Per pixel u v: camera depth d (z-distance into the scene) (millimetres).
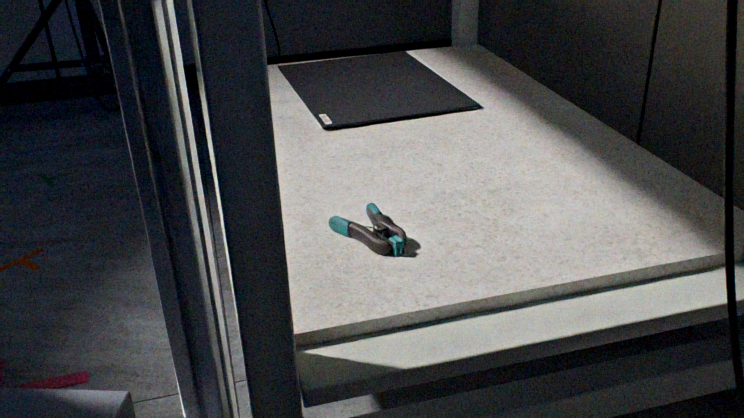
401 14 2282
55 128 1895
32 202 1505
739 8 1143
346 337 747
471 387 966
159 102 526
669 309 776
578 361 1008
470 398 813
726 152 511
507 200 977
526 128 1212
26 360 1042
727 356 866
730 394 931
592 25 1565
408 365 706
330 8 2212
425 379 714
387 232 885
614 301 792
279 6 2168
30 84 2064
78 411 592
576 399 816
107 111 2005
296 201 991
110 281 1225
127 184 1572
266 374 676
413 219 936
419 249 868
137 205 1479
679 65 1305
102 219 1428
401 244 850
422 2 2283
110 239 1355
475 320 768
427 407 802
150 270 1253
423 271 824
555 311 778
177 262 601
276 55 2233
